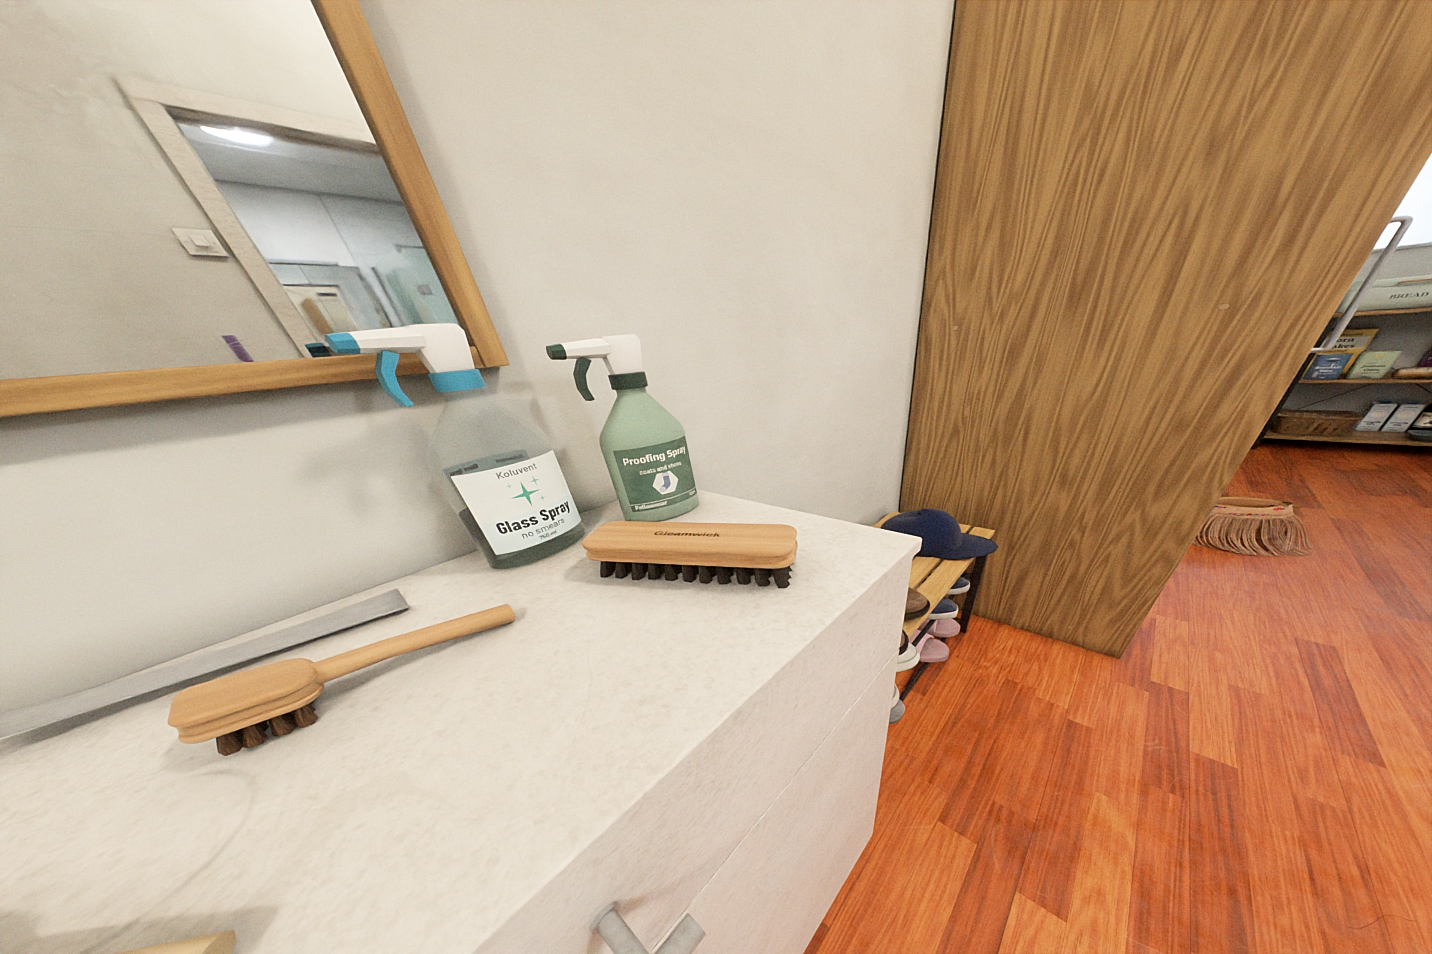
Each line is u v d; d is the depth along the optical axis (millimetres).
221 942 137
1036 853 734
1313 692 977
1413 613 1179
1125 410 853
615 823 172
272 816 184
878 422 1017
